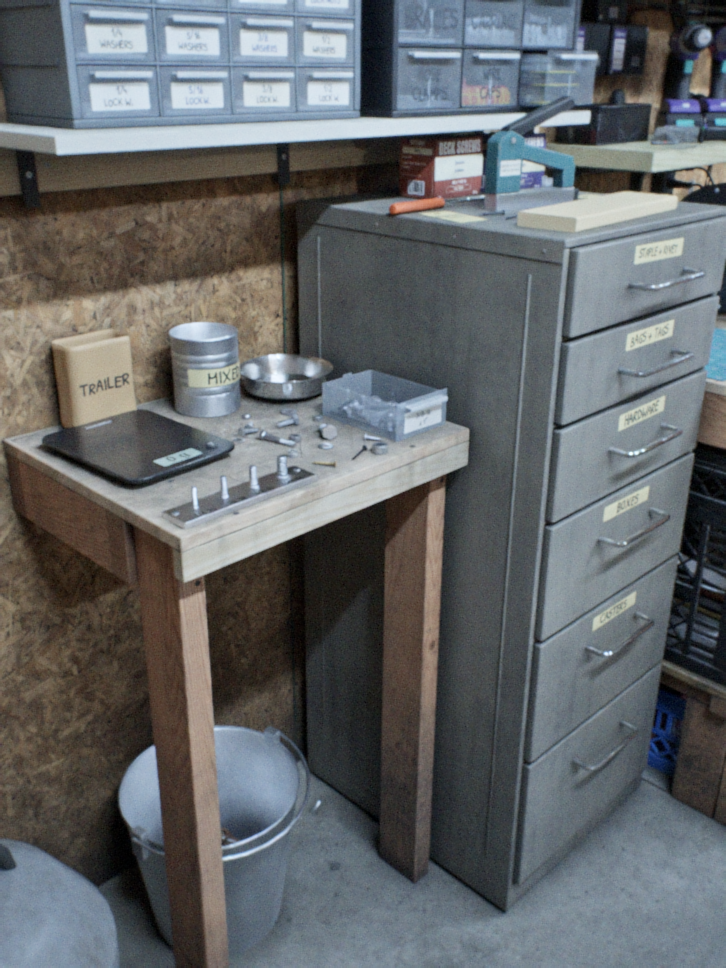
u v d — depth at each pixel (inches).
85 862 65.08
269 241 61.01
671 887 67.00
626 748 70.01
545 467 51.52
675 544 65.73
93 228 52.16
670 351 56.94
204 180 56.29
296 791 61.31
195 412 55.21
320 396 59.04
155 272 55.70
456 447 53.64
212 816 49.68
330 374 61.84
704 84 92.79
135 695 63.96
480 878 65.24
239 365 59.29
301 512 46.14
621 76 83.34
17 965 41.34
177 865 52.10
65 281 51.88
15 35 44.47
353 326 59.06
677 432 57.36
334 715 72.36
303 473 47.02
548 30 62.86
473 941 62.72
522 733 58.55
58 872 46.11
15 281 49.90
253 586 68.98
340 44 52.44
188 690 45.83
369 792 71.92
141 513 43.42
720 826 72.41
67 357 50.81
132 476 45.53
